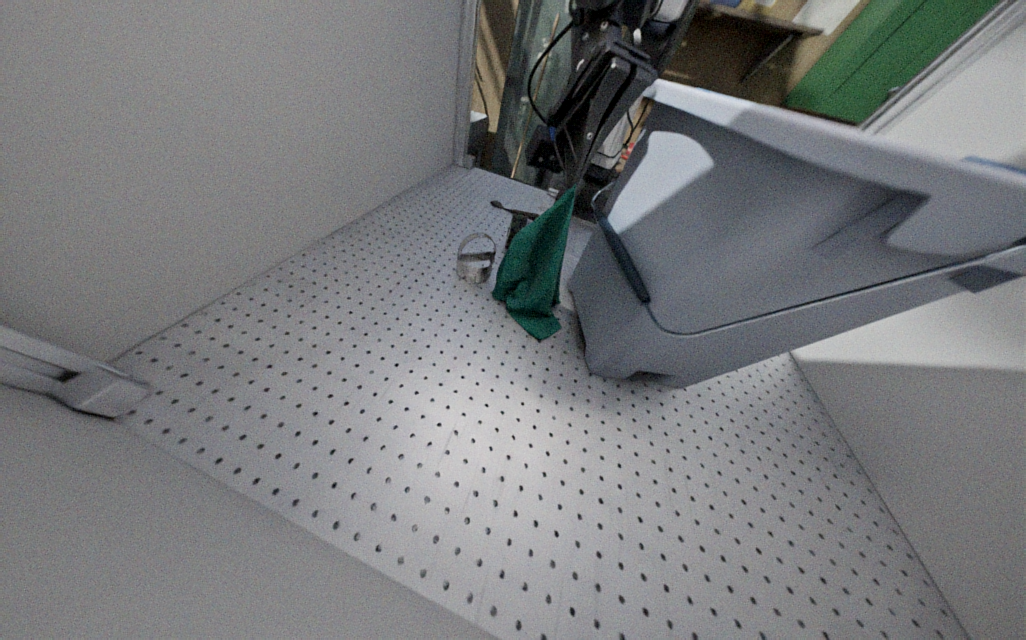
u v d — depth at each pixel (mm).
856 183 138
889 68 1063
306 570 161
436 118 697
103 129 225
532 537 252
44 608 73
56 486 124
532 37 1580
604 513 276
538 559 242
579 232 721
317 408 294
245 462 250
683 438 353
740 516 300
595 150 284
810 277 195
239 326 344
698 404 397
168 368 296
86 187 229
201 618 94
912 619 265
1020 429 279
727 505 305
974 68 432
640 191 309
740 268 195
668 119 271
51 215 218
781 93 1338
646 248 286
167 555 116
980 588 266
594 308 400
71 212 226
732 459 346
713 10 1120
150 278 291
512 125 1960
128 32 218
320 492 245
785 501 321
